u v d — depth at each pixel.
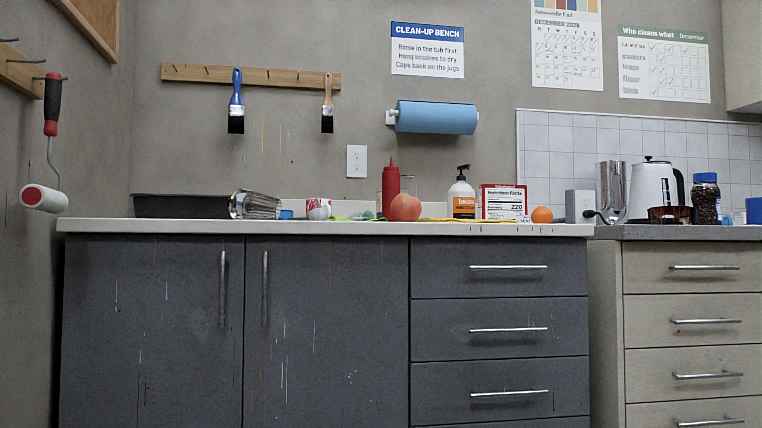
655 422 1.396
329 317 1.268
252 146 1.823
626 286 1.406
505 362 1.341
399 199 1.366
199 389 1.204
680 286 1.436
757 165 2.187
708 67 2.183
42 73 1.058
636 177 1.734
